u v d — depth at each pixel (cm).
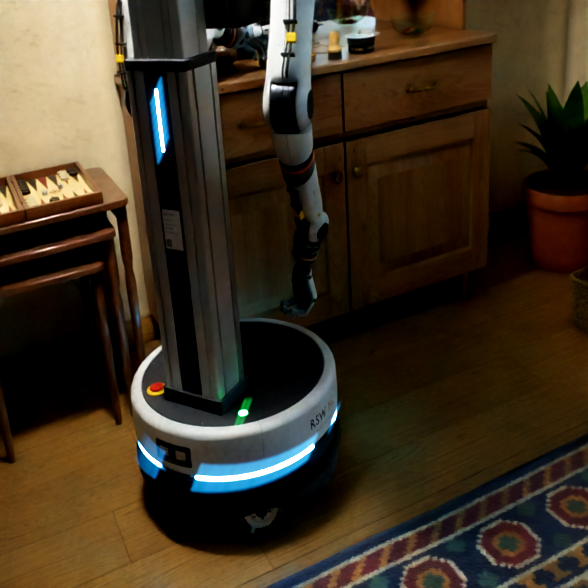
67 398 236.4
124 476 199.9
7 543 181.2
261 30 212.1
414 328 256.9
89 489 196.4
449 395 220.0
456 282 285.4
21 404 235.7
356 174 229.8
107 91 235.5
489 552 165.0
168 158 154.3
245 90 210.3
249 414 168.9
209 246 158.8
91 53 230.3
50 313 246.1
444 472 190.3
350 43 228.4
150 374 187.9
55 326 248.0
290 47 141.0
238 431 163.8
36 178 227.4
